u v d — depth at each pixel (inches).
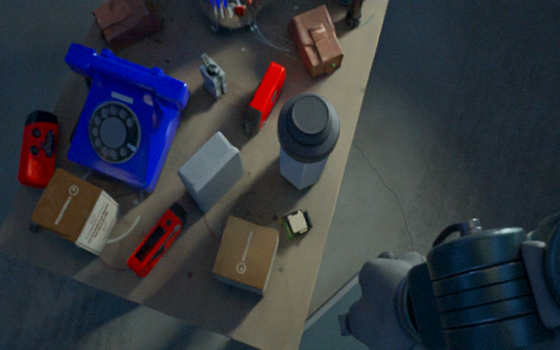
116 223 33.07
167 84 30.46
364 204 64.32
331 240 62.87
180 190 33.86
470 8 72.97
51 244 32.52
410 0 72.89
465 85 69.56
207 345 58.87
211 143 30.91
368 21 38.03
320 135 26.87
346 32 37.71
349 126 35.66
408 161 66.16
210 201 32.50
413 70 69.83
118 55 36.37
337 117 28.15
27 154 31.73
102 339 58.54
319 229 33.56
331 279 61.57
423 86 69.23
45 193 29.02
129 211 33.32
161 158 32.97
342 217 63.73
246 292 32.24
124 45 36.29
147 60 36.36
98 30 36.84
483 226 64.22
